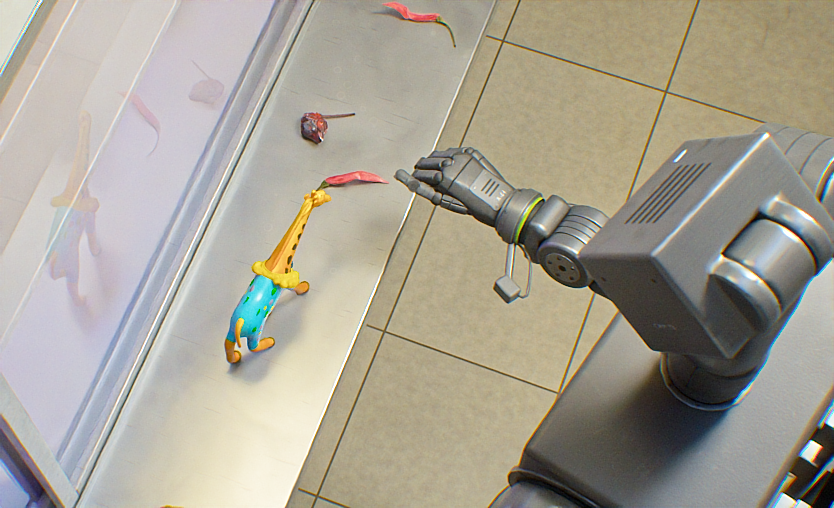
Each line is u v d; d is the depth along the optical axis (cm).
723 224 98.7
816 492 117.4
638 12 284.7
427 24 199.7
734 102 276.1
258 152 193.2
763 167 99.8
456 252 266.5
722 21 283.1
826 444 123.0
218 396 180.2
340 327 183.0
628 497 113.3
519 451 251.5
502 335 259.9
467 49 197.9
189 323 184.1
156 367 182.0
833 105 274.9
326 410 179.0
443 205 172.4
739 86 277.4
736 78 278.1
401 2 201.3
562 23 284.5
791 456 114.0
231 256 187.5
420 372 257.9
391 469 251.2
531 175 272.0
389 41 198.9
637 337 118.3
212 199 186.9
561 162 272.7
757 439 114.6
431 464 251.3
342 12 201.1
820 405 115.5
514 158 273.5
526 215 169.0
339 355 181.6
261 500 174.8
